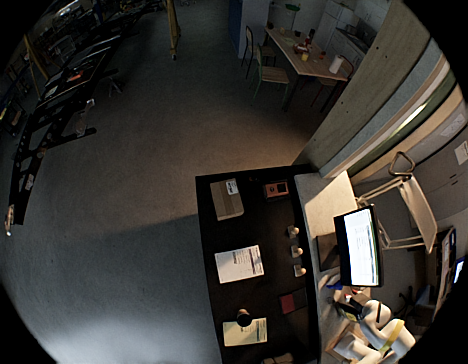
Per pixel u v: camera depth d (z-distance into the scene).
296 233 0.756
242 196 0.888
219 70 2.618
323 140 0.798
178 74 2.573
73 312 1.187
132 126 2.154
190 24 3.552
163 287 1.470
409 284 1.348
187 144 2.054
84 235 1.593
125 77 2.603
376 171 1.468
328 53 2.869
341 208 0.792
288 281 0.735
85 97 1.814
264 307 0.686
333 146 0.724
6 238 1.306
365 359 0.284
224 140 2.086
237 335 0.626
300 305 0.682
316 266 0.688
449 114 0.450
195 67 2.651
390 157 1.244
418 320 0.665
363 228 0.499
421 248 1.286
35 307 1.000
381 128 0.420
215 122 2.183
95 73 1.961
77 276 1.393
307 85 2.582
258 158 2.010
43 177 1.831
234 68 2.652
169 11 1.926
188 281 1.510
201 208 0.860
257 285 0.729
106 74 2.079
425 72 0.178
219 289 0.719
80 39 4.146
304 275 0.744
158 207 1.771
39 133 2.173
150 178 1.886
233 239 0.810
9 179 1.763
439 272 0.799
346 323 0.560
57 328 0.987
